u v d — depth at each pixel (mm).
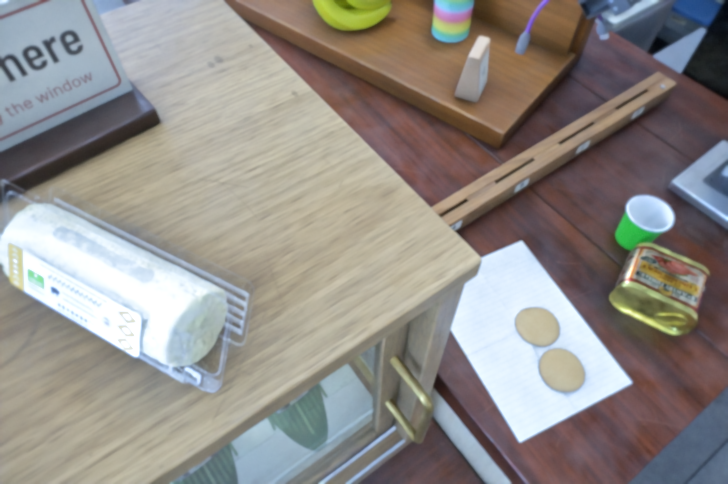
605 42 1045
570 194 825
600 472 595
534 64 945
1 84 361
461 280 355
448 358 672
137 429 291
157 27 505
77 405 299
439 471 726
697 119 919
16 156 387
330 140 417
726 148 854
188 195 386
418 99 921
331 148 412
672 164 859
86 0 362
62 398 301
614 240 775
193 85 456
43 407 298
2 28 340
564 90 964
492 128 856
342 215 375
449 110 890
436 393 707
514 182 792
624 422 626
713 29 1125
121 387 305
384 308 333
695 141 889
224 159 406
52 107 394
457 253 356
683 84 972
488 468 680
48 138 398
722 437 1633
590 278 738
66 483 276
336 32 1002
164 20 511
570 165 859
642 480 1565
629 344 682
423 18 1027
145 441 287
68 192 388
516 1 948
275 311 332
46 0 346
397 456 738
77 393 303
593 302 717
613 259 757
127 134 414
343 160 405
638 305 689
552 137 846
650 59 1014
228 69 468
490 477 691
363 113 932
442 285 343
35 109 387
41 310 333
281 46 1044
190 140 418
